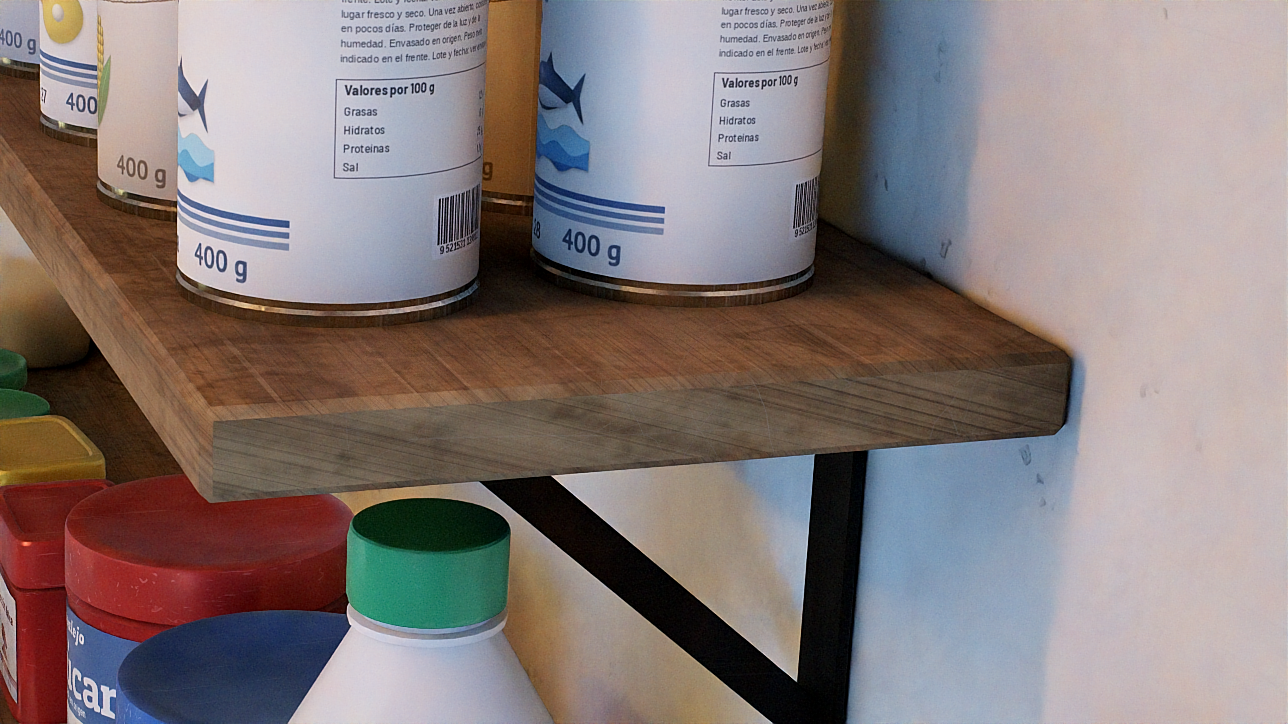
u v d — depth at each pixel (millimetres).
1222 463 588
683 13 636
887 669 749
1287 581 568
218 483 559
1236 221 577
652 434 597
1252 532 579
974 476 694
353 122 607
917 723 733
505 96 735
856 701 769
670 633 752
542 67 668
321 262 616
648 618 748
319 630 902
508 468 585
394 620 625
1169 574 611
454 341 615
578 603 984
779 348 625
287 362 591
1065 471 651
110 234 695
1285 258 562
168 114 705
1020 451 671
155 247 685
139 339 611
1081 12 631
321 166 609
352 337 613
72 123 800
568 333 627
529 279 674
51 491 1157
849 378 613
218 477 559
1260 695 580
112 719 974
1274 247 565
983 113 678
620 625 945
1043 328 657
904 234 723
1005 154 669
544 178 671
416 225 622
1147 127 608
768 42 643
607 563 737
